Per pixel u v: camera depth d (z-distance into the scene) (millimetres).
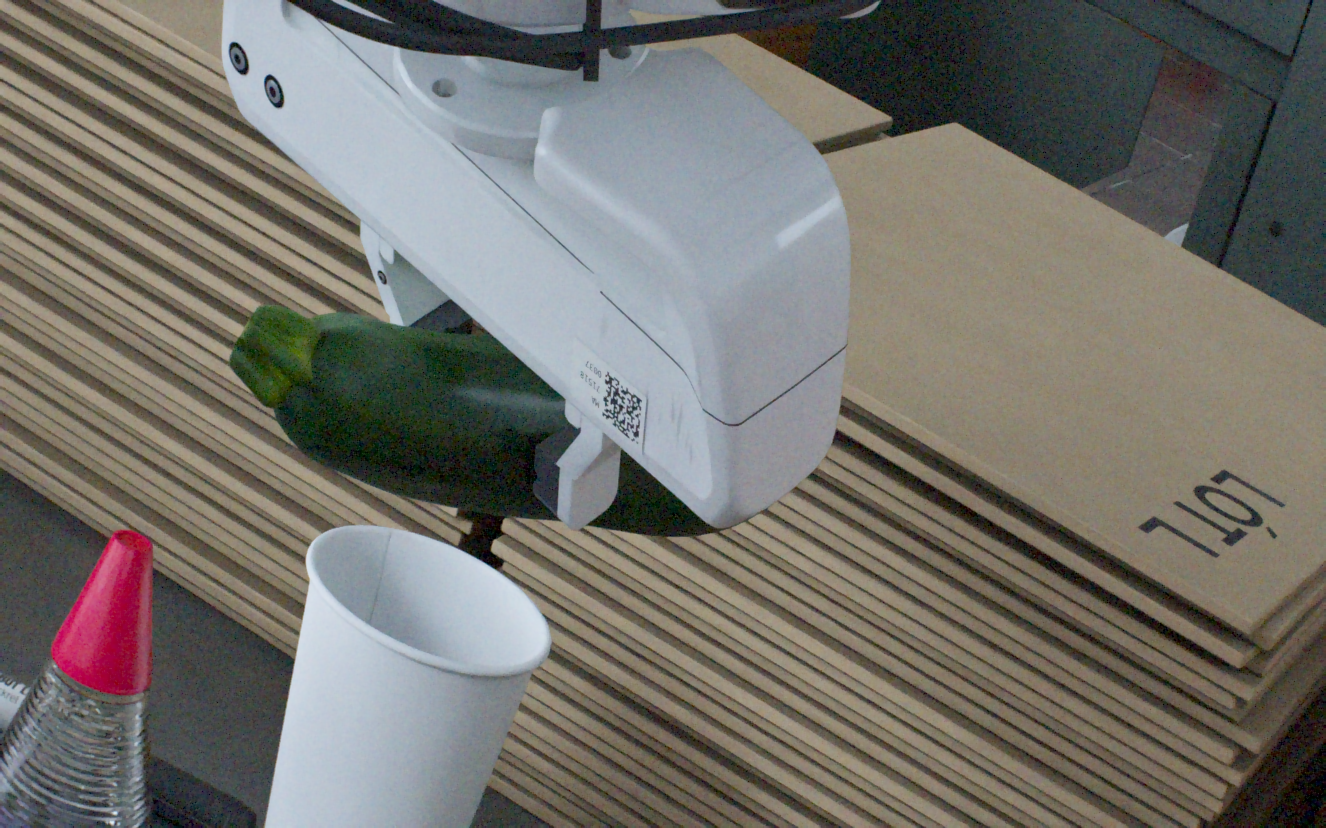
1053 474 1124
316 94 834
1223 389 1299
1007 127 3320
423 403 816
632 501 878
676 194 743
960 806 1143
